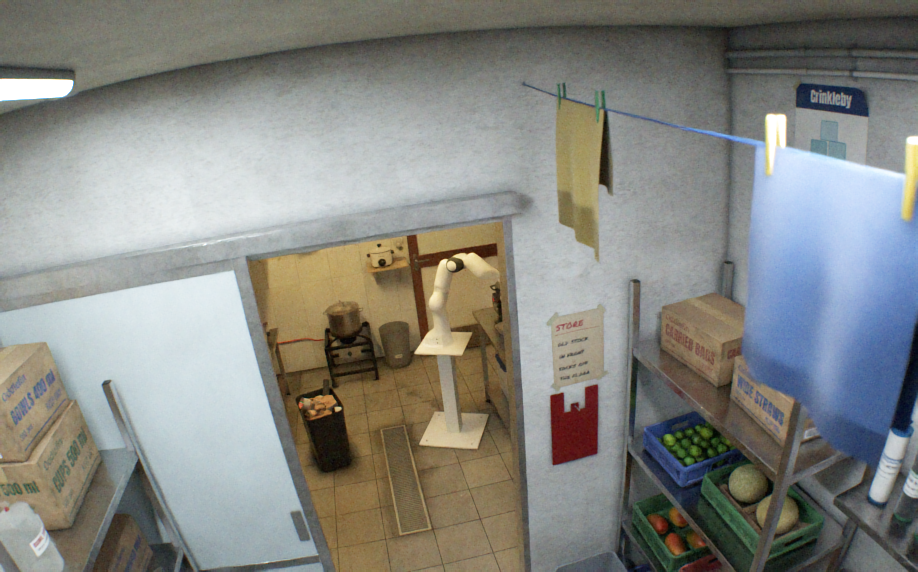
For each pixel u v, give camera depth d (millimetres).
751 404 1497
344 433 3753
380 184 1681
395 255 5180
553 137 1760
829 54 1334
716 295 1965
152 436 1706
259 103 1521
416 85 1612
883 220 392
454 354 3739
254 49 1316
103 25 631
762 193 572
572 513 2308
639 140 1833
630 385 2077
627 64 1739
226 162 1549
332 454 3747
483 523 3197
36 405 1263
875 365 408
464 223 1782
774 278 549
